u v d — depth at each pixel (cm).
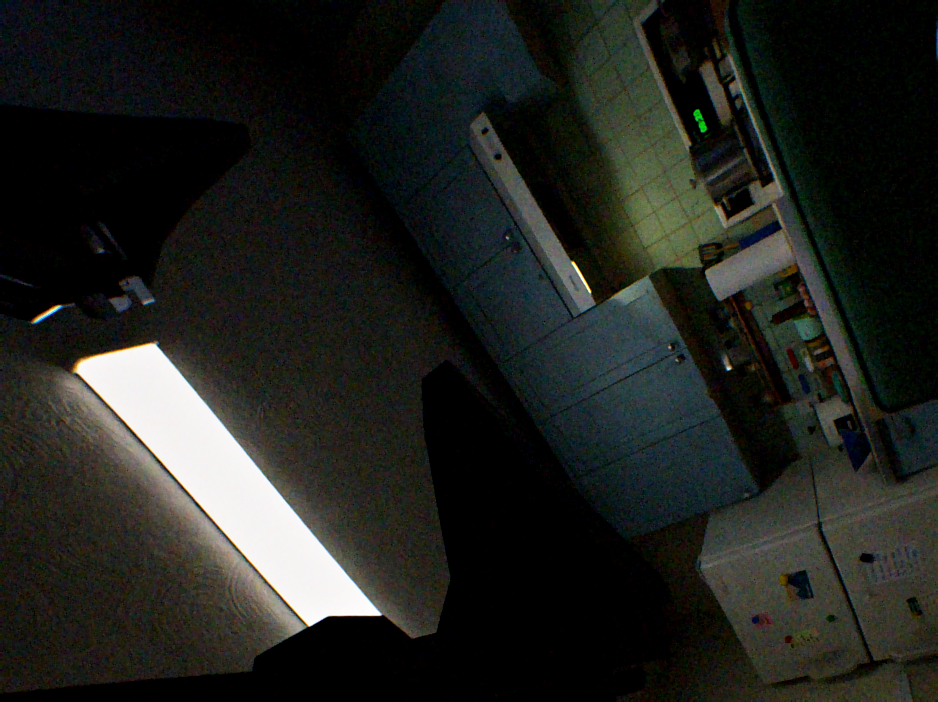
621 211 209.9
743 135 136.7
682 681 285.3
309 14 182.0
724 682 267.2
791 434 245.7
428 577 181.3
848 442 189.6
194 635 114.7
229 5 179.0
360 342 184.9
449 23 164.2
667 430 229.8
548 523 12.4
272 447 145.0
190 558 118.6
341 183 199.3
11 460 96.5
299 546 137.0
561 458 252.6
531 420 267.3
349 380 175.9
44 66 124.8
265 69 183.3
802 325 183.6
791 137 44.6
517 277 208.9
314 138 193.7
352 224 198.0
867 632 208.6
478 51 166.8
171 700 6.2
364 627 7.8
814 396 231.9
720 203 178.8
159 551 113.3
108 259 17.6
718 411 218.5
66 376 107.4
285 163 177.6
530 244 198.7
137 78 142.2
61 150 16.3
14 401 99.5
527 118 191.2
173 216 20.6
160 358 118.5
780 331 220.7
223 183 154.0
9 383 99.8
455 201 196.9
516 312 217.7
